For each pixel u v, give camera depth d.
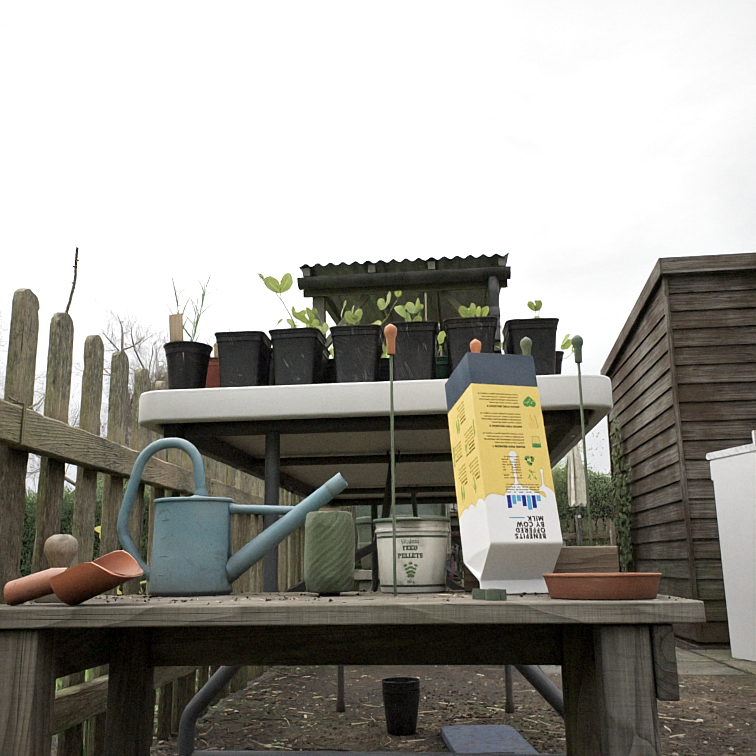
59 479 1.661
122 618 0.735
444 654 0.977
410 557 0.937
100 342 1.883
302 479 2.230
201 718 2.697
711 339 5.017
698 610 0.682
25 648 0.749
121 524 1.015
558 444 1.390
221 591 0.970
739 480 4.136
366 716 2.687
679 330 5.058
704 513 4.807
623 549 6.392
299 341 1.220
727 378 4.955
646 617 0.686
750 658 4.018
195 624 0.727
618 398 6.638
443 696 3.073
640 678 0.686
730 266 5.029
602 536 11.944
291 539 4.379
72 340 1.739
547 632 0.969
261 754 1.179
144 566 1.002
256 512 1.001
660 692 0.676
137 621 0.733
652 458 5.617
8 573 1.455
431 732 2.422
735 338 5.002
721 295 5.072
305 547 0.901
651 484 5.647
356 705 2.888
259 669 3.510
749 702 2.884
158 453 2.265
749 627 4.031
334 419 1.266
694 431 4.914
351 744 2.277
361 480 2.281
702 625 4.687
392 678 2.508
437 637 0.982
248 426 1.278
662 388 5.265
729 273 5.098
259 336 1.235
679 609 0.684
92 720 1.815
